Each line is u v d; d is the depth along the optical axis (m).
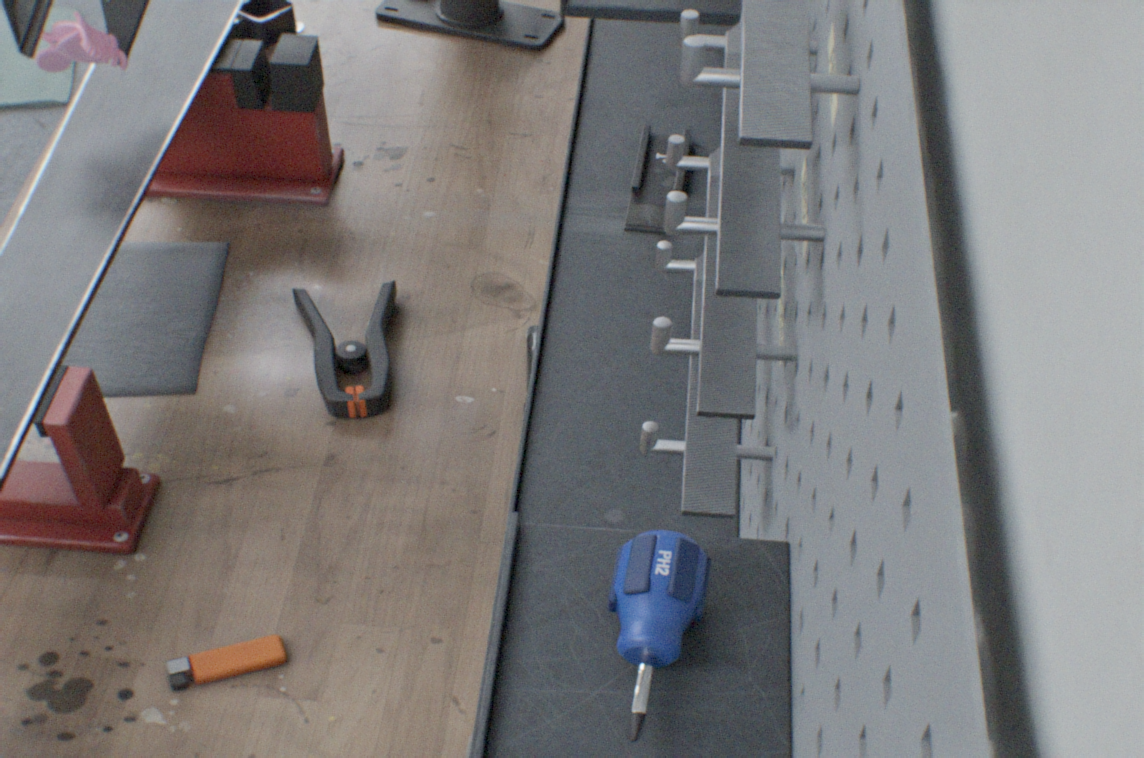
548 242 1.395
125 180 1.196
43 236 1.147
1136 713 0.257
